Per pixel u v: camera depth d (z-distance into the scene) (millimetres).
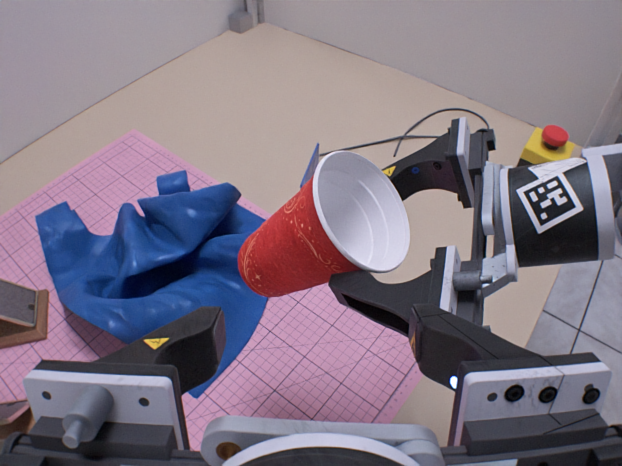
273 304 544
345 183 312
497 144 758
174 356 158
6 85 652
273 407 462
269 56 928
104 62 787
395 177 309
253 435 97
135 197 653
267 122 779
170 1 839
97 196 653
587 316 1396
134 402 116
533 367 119
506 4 694
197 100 820
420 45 840
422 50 844
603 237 209
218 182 677
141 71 867
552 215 216
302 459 84
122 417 117
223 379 481
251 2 968
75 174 684
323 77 877
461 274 210
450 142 288
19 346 492
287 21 995
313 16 944
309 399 469
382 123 784
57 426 114
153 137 749
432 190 680
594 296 1446
